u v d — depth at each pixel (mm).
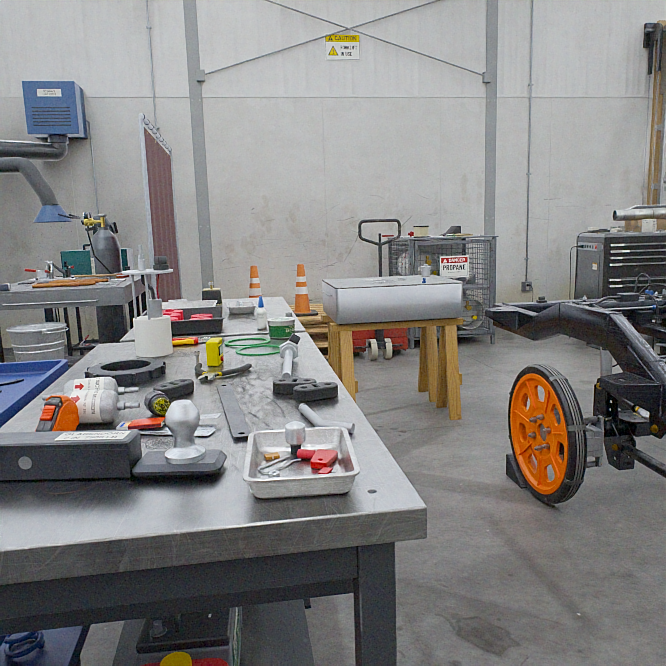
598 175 6764
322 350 5927
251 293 5623
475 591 1998
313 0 6013
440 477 2897
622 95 6650
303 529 678
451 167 6495
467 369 4991
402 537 698
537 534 2347
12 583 638
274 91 6097
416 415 3840
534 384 2627
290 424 849
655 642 1733
